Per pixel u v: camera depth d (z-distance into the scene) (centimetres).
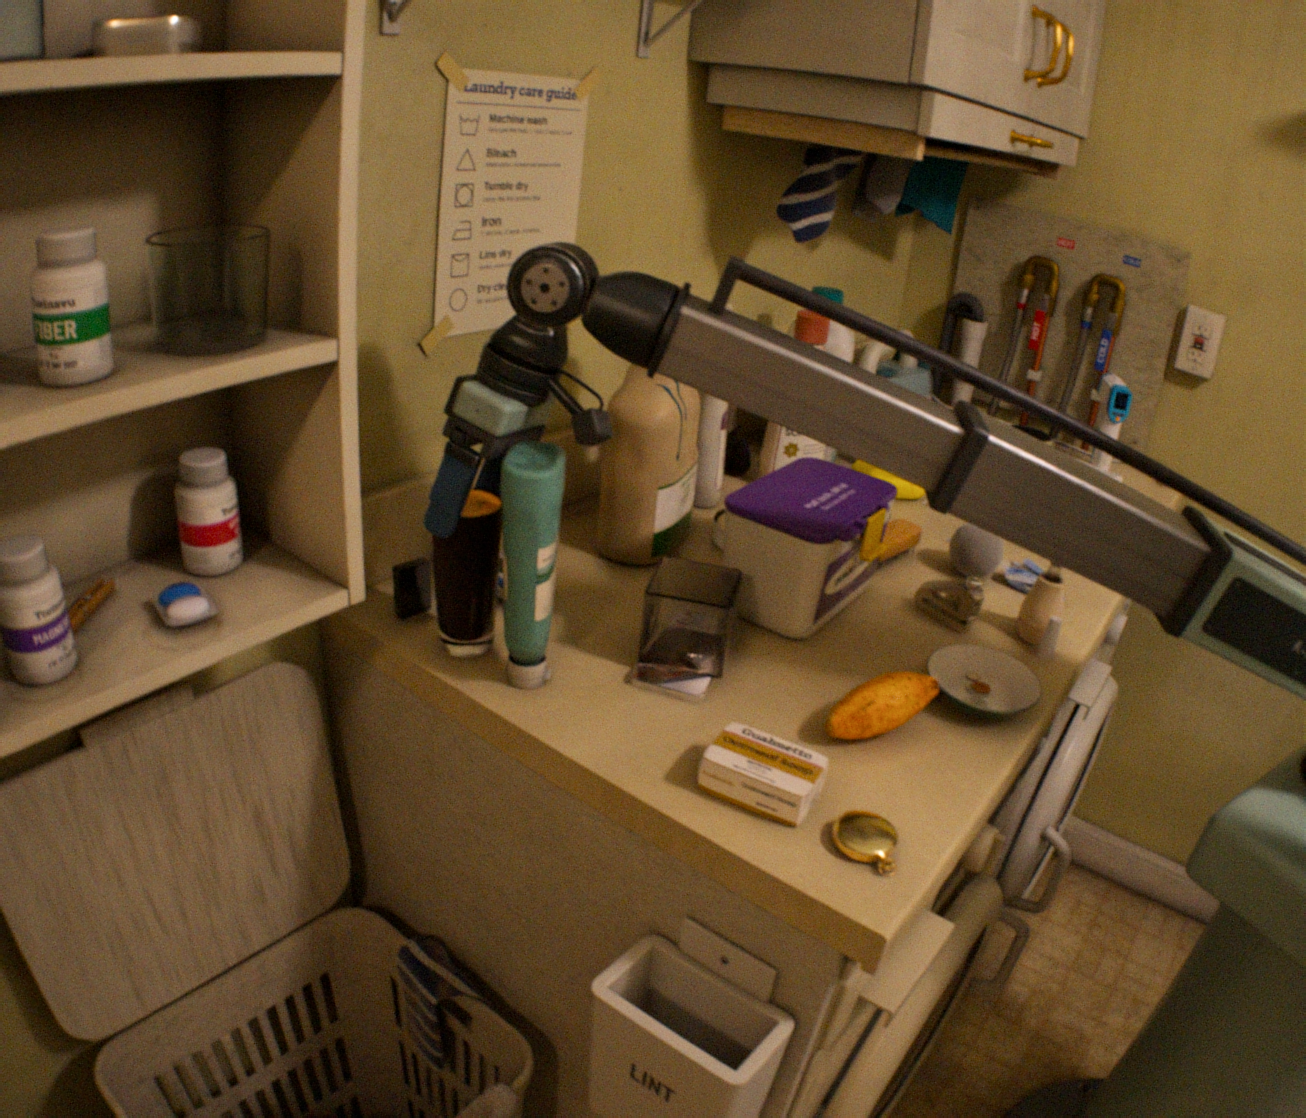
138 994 84.3
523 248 101.2
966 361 176.9
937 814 75.1
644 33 102.1
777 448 129.1
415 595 94.0
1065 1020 159.9
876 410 74.8
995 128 113.4
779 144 133.1
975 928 98.2
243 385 76.9
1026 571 112.2
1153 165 146.9
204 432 78.1
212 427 78.6
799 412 75.8
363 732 98.9
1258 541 156.1
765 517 93.3
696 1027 77.4
